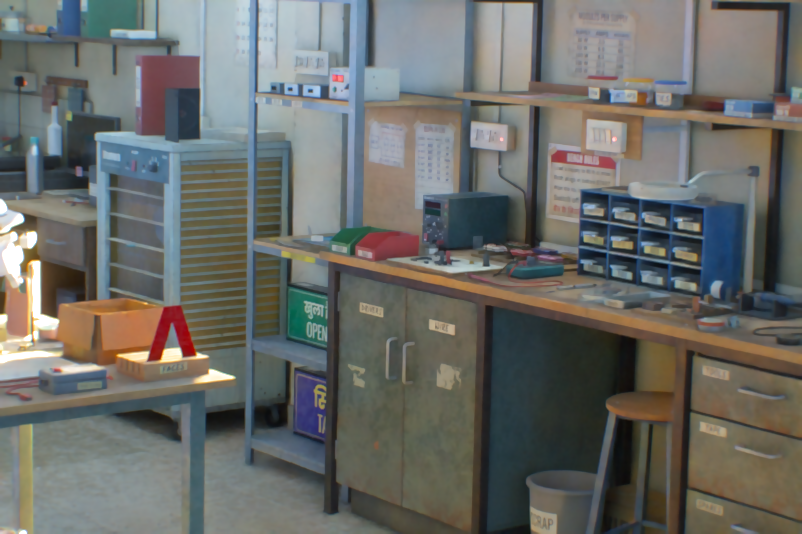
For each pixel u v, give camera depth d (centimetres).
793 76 526.3
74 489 633.1
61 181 840.7
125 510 609.4
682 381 481.4
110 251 733.6
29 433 500.5
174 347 693.8
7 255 463.6
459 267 562.6
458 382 556.3
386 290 581.0
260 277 713.6
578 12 592.7
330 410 606.2
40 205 778.8
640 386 582.8
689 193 492.0
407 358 575.0
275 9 725.2
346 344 599.7
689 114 510.8
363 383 594.0
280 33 724.4
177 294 691.7
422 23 655.2
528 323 557.8
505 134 618.7
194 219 692.3
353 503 611.5
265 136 705.2
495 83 625.3
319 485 645.1
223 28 756.0
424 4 653.5
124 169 712.1
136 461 671.8
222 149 694.7
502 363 553.5
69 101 855.9
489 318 543.0
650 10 568.1
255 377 717.4
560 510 539.9
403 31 663.9
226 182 699.5
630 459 585.7
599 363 577.7
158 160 691.8
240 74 748.6
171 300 691.6
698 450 481.2
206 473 657.5
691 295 525.5
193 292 696.5
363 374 593.6
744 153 542.6
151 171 693.1
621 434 583.7
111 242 733.3
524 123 616.8
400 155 665.0
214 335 704.6
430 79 653.9
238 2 745.3
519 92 596.2
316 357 634.4
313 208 701.2
